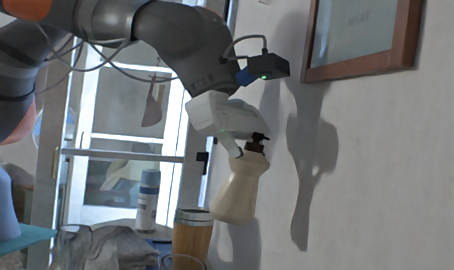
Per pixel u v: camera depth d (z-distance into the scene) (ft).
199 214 3.002
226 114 2.302
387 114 1.685
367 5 1.857
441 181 1.346
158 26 2.353
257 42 3.713
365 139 1.823
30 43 3.231
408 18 1.525
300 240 2.342
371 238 1.686
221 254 4.037
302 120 2.526
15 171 15.822
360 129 1.873
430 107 1.440
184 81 2.481
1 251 3.443
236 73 2.454
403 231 1.499
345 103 2.035
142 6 2.420
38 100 15.755
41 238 3.901
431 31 1.475
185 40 2.333
